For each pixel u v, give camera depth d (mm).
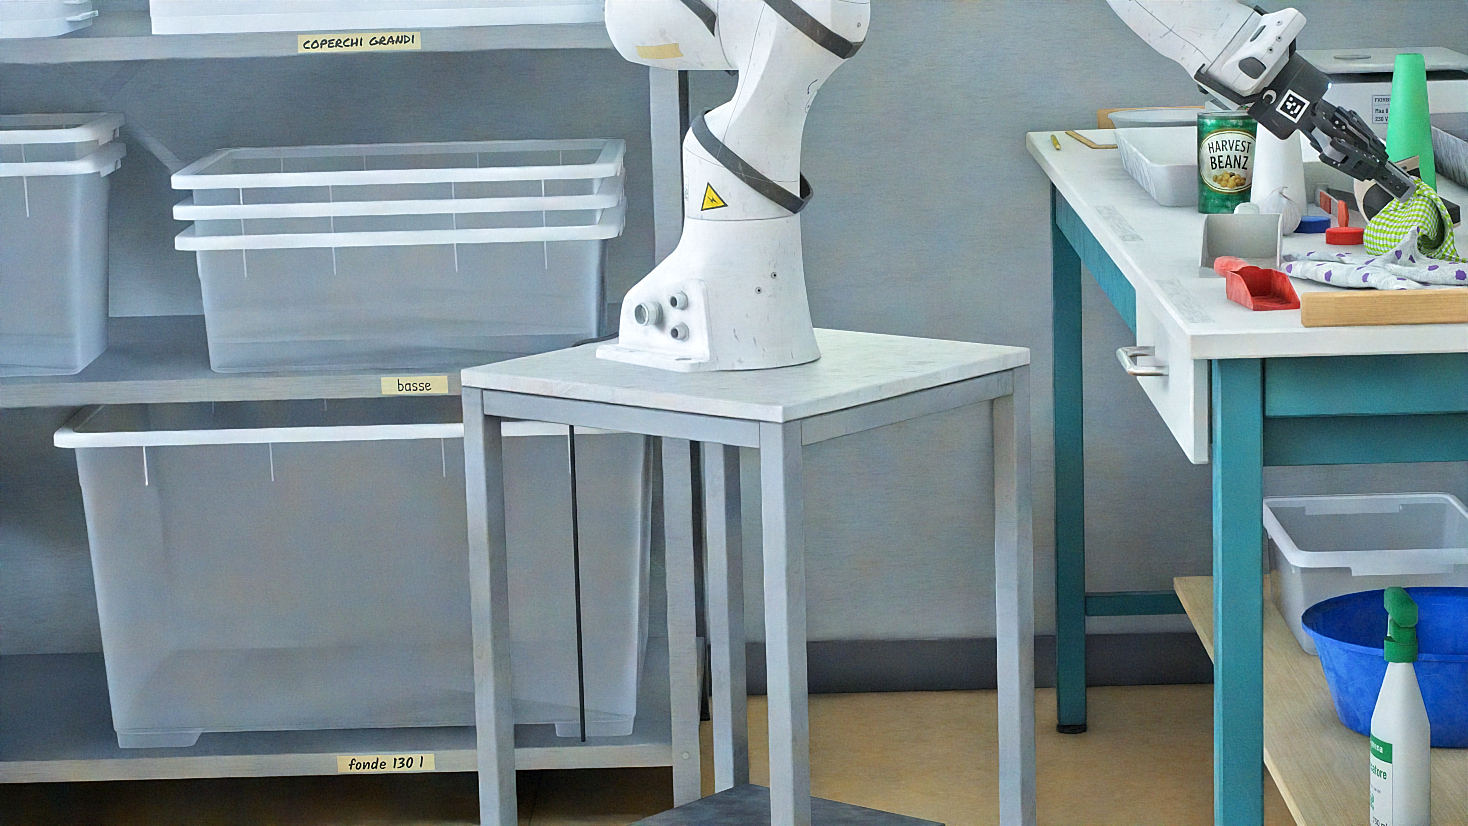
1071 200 4115
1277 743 4034
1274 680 4323
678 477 4412
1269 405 3017
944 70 5027
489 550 3301
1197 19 3278
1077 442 4847
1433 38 5014
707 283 3229
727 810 3466
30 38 4327
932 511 5141
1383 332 2969
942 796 4626
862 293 5085
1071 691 4910
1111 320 5089
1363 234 3519
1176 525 5142
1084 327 5091
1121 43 5019
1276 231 3414
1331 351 2973
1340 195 3809
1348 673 4020
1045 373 5104
